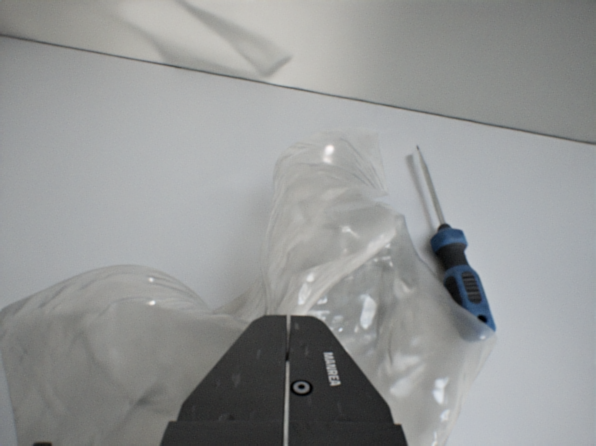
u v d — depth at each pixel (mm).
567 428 329
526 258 410
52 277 391
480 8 407
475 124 506
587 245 419
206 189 448
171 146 480
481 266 404
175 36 518
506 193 452
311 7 448
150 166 464
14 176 454
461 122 508
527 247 416
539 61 433
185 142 484
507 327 372
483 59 446
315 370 166
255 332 189
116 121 500
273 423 132
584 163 476
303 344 181
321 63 498
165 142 483
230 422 133
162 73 547
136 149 477
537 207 442
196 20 494
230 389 156
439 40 442
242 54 515
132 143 482
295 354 175
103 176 455
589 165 475
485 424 330
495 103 483
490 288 392
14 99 517
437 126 504
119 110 510
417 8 422
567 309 382
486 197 448
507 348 362
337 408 148
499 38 425
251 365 168
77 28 545
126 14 510
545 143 492
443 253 390
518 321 375
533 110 478
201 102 519
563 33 406
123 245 410
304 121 504
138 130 492
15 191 443
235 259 404
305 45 484
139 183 451
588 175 467
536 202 446
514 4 397
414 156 478
